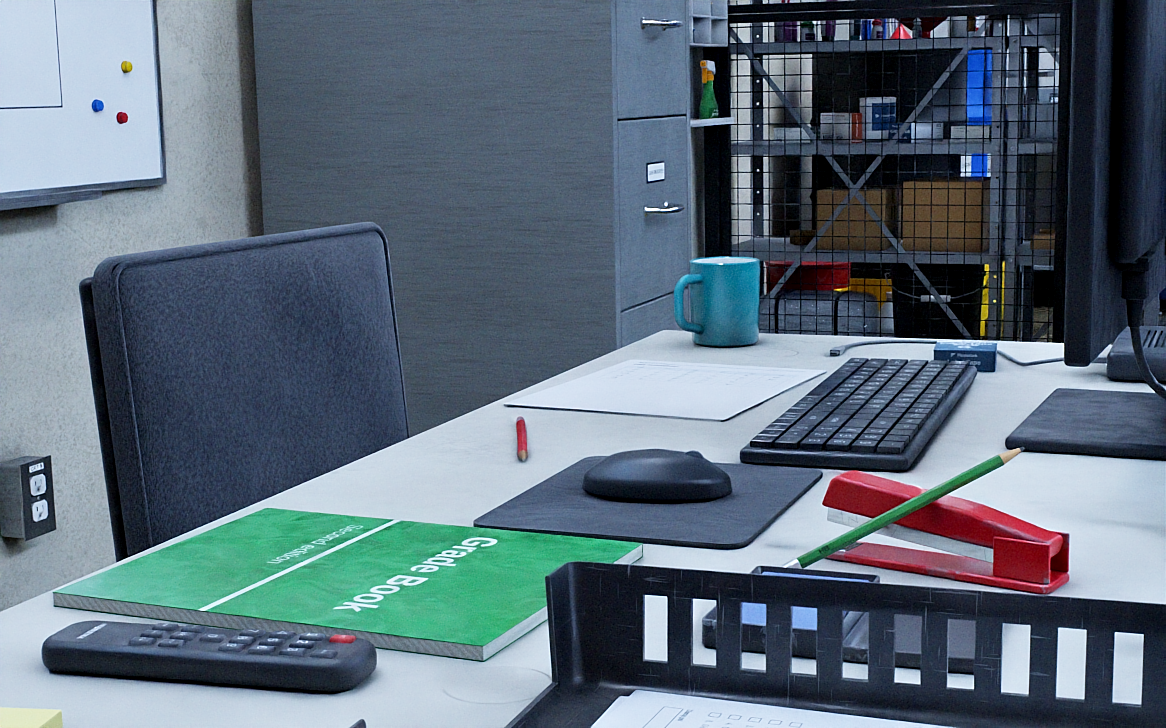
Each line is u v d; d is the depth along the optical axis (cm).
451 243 294.8
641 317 298.0
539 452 140.6
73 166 263.5
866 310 558.7
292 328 169.0
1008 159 522.5
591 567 84.1
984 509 102.6
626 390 167.0
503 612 94.9
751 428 148.7
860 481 106.0
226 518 120.8
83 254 268.8
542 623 95.8
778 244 574.8
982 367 175.0
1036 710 77.9
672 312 313.6
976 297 549.8
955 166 638.3
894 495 104.5
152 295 151.9
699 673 82.9
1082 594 99.2
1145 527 113.6
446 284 296.4
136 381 150.5
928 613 79.0
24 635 95.4
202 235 298.8
